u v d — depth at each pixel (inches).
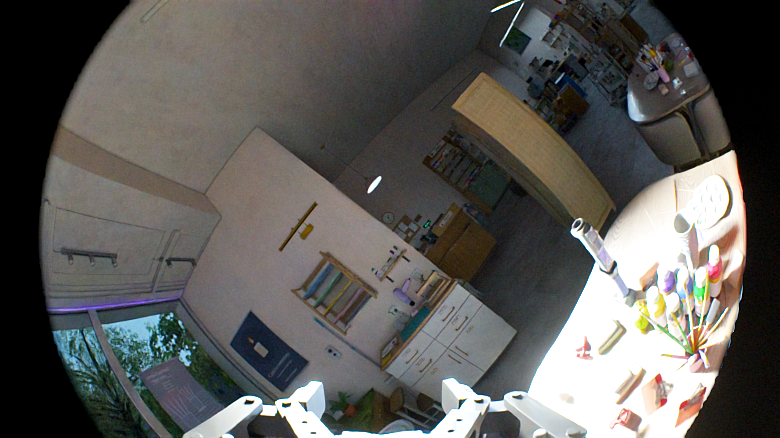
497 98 59.90
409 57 158.00
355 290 87.70
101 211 24.81
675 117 13.26
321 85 109.89
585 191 59.29
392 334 86.69
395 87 185.58
